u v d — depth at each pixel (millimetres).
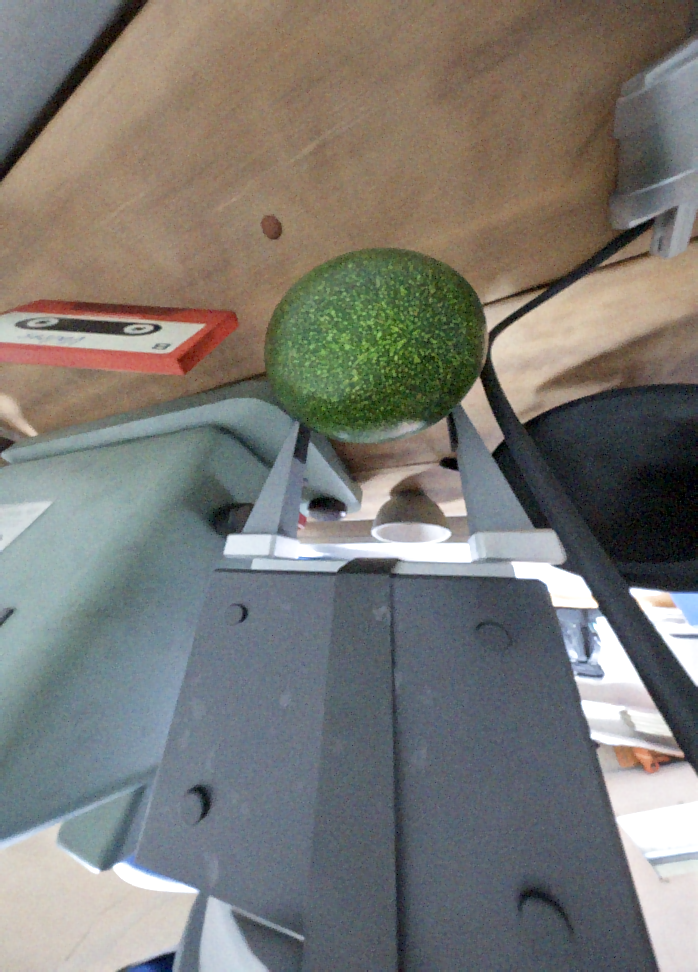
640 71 69
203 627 73
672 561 100
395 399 70
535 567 397
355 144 84
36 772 71
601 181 86
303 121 81
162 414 162
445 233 101
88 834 99
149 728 97
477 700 51
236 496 150
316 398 75
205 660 68
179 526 117
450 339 62
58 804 74
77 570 96
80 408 217
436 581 63
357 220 100
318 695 58
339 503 231
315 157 87
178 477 124
